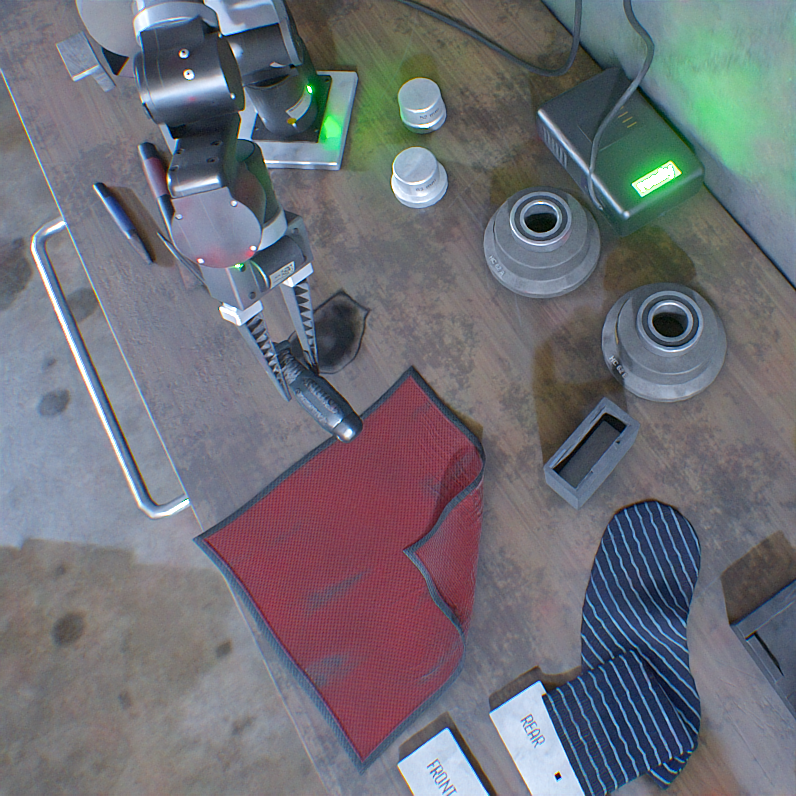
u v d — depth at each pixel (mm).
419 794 651
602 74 895
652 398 786
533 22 1000
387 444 782
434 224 883
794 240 801
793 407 787
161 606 1571
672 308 779
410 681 692
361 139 933
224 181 521
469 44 988
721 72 755
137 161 930
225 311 641
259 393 808
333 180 911
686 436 778
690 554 730
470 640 707
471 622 714
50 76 988
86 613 1568
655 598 710
